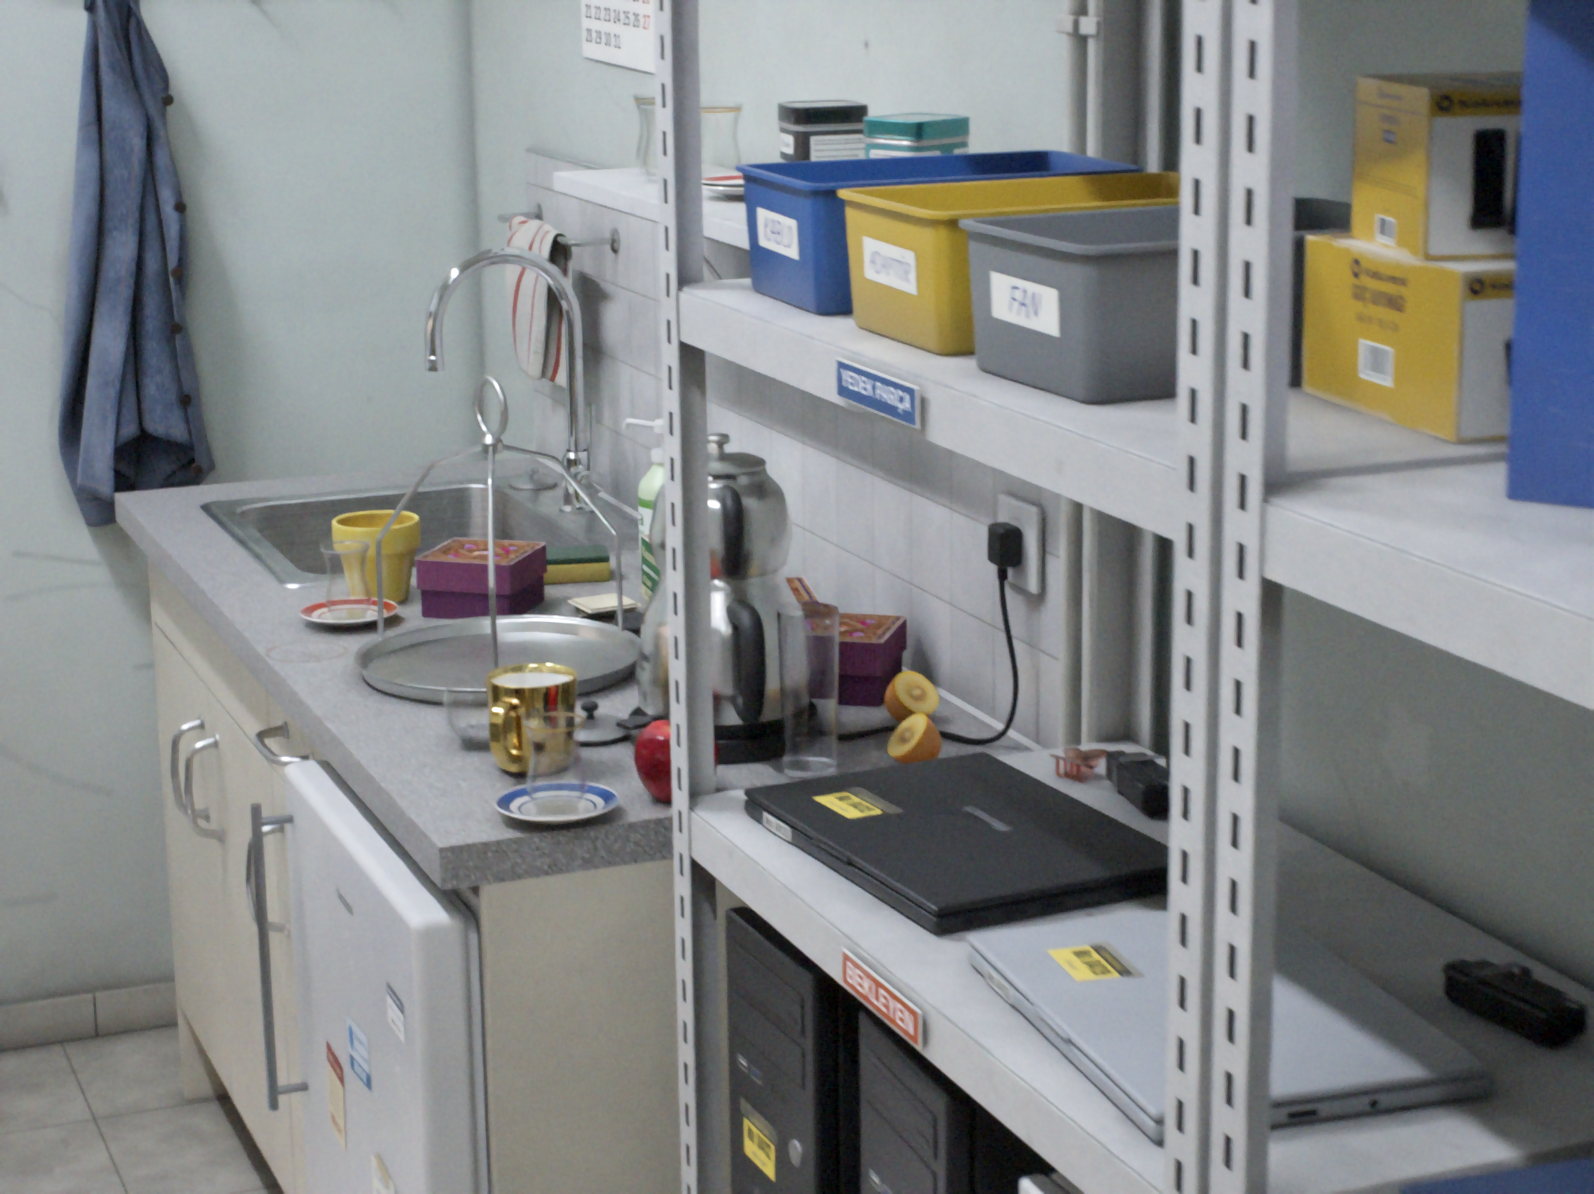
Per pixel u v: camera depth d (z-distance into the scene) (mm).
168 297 4295
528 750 2824
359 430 4596
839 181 2400
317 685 3170
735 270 3545
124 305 4247
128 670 4541
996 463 1887
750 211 2361
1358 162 1842
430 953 2684
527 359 4075
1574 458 1549
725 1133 2807
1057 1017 1986
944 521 3056
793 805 2442
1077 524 2733
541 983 2703
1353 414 1824
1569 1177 1679
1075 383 1873
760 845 2417
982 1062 2000
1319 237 1863
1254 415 1579
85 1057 4553
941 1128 2114
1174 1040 1735
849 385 2081
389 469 4313
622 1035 2745
